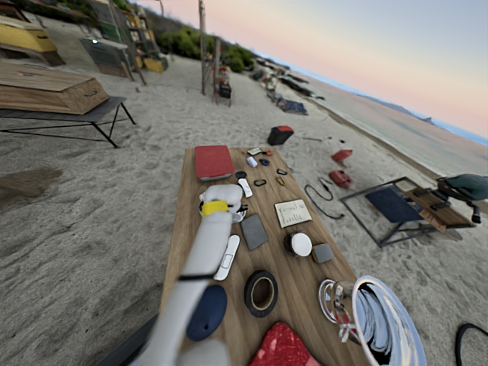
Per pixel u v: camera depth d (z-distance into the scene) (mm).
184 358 153
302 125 3945
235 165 884
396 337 343
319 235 673
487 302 1310
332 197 1808
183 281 190
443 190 1393
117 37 2711
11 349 525
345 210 1706
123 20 2666
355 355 400
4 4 2464
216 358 158
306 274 524
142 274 777
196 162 679
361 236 1465
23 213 822
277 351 355
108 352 577
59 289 658
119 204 1011
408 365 300
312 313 443
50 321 591
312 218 741
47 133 1281
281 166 1033
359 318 417
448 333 1011
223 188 338
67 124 1432
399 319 362
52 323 589
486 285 1465
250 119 3089
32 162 1052
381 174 2928
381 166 3306
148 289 742
